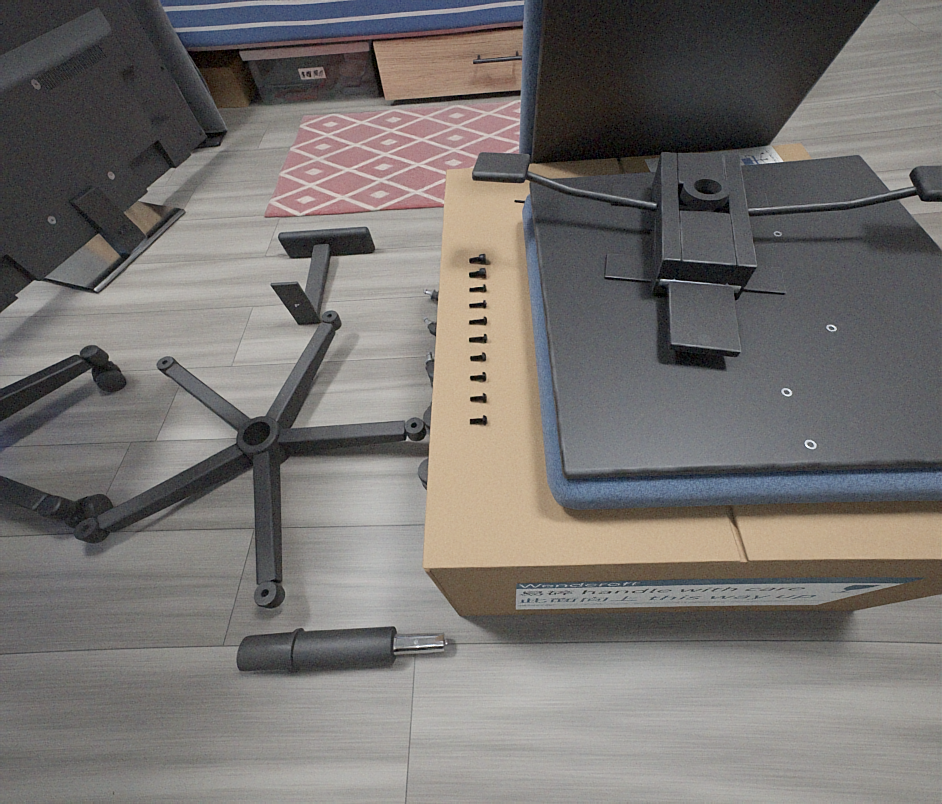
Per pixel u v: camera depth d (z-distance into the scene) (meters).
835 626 0.660
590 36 0.563
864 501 0.412
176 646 0.710
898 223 0.519
